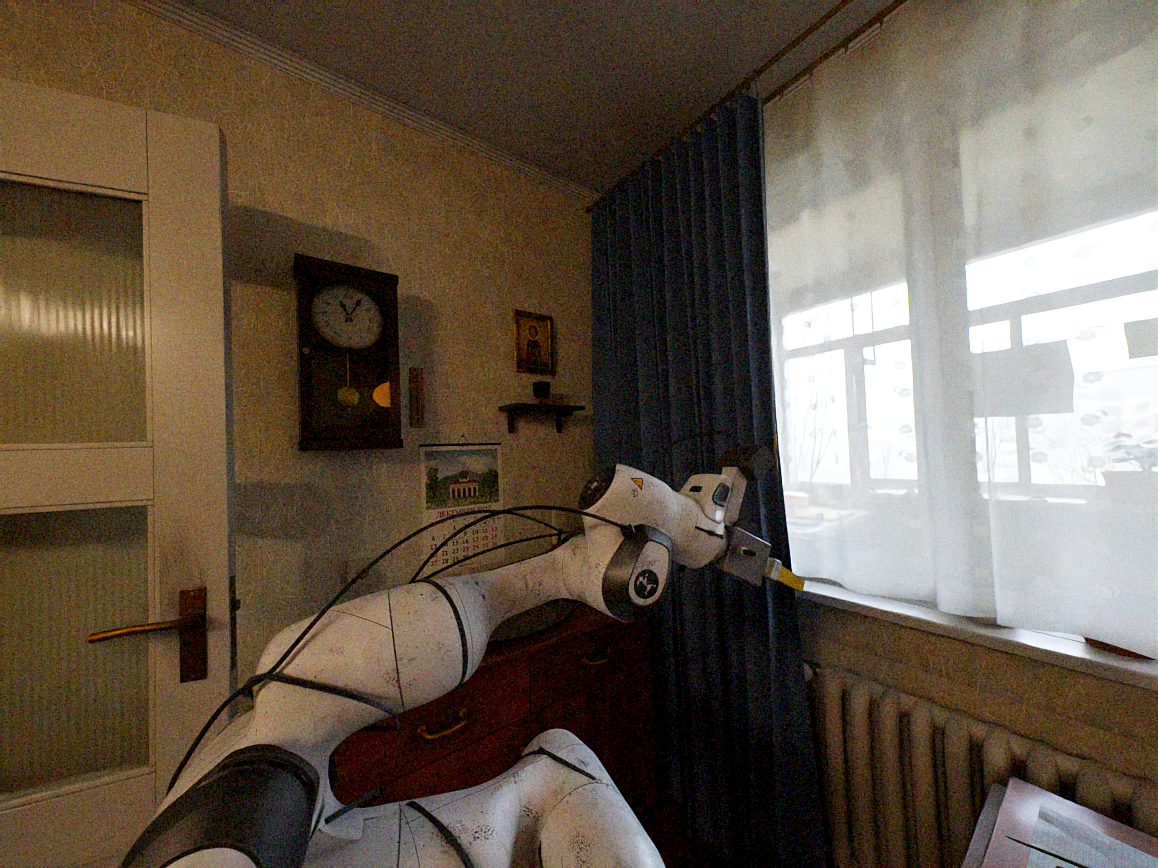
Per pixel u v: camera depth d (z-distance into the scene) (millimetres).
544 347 1623
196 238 817
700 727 1280
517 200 1591
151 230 793
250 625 1060
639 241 1482
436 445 1359
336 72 1202
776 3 1060
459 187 1450
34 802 716
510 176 1577
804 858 1098
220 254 830
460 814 377
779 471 1142
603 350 1689
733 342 1144
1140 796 721
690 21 1095
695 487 551
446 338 1400
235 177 1079
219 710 310
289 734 311
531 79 1244
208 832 251
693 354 1265
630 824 393
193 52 1041
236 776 275
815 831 1078
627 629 1299
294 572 1119
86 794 735
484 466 1459
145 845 248
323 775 347
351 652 334
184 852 243
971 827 875
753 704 1127
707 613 1242
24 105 737
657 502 477
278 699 314
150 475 780
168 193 804
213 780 273
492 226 1522
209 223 825
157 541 780
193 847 245
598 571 456
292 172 1154
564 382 1692
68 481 739
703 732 1277
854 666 1186
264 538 1084
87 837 734
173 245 804
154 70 997
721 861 1208
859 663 1176
